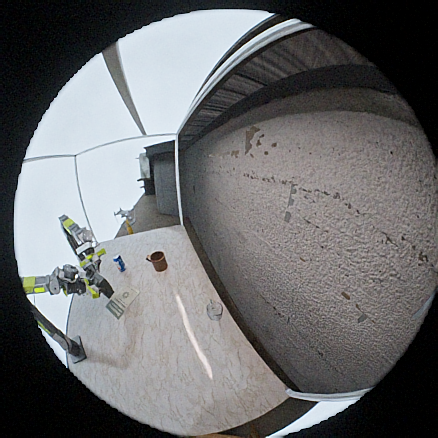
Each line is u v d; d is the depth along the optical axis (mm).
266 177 574
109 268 608
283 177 481
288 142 410
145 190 5628
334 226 332
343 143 226
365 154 177
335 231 328
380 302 151
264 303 775
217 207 1243
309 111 272
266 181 587
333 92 155
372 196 191
